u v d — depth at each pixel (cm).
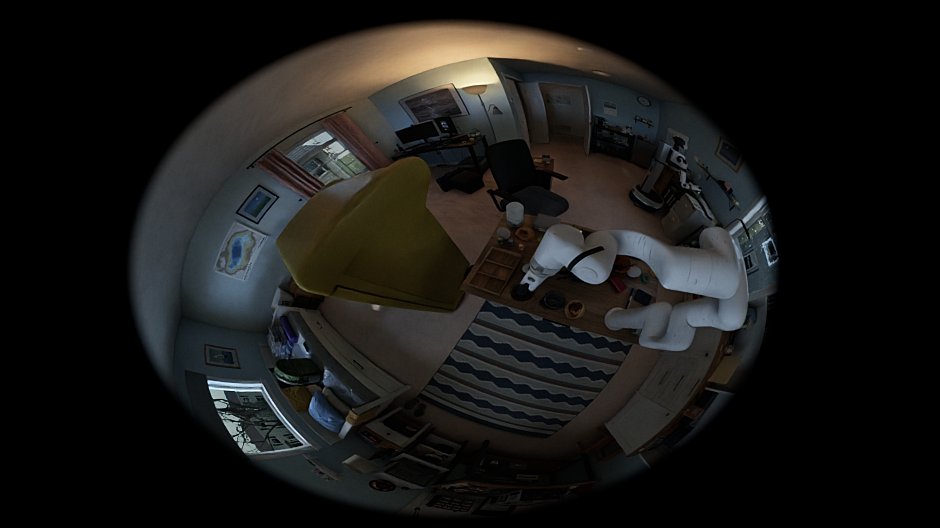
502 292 68.4
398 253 62.9
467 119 137.8
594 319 50.1
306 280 33.7
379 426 67.2
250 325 121.4
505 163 95.0
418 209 61.1
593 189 150.1
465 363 121.2
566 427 53.0
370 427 61.3
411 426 83.9
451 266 111.4
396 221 54.9
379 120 146.3
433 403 107.6
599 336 94.3
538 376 97.0
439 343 136.8
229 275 89.1
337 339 157.7
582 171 167.7
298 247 38.4
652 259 15.0
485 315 135.6
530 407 82.1
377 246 52.8
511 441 59.8
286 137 62.0
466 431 80.9
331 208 41.7
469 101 96.8
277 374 59.0
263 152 56.0
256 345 106.6
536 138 222.5
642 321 27.9
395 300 70.2
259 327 136.9
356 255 47.0
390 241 56.8
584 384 77.4
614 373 70.5
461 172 200.4
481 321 134.4
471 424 85.7
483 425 82.2
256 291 133.6
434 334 142.1
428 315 152.2
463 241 175.7
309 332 138.9
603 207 136.9
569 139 221.6
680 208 53.5
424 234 74.1
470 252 167.2
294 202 144.7
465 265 131.9
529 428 66.5
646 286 44.5
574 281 57.6
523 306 63.0
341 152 156.2
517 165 98.5
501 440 63.9
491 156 84.1
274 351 100.8
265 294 148.1
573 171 172.7
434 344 137.7
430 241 80.3
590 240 23.9
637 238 17.4
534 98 100.3
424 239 75.7
